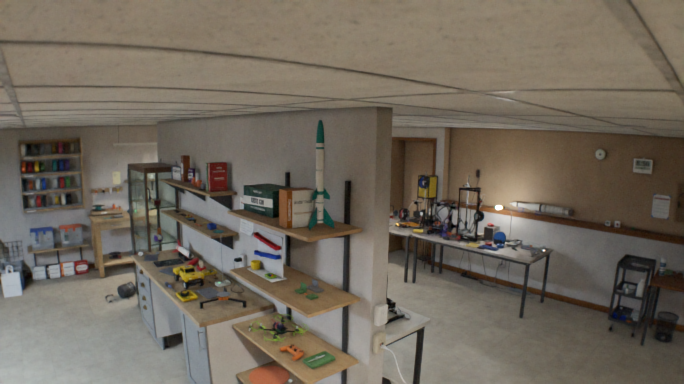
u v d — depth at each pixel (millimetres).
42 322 4125
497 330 4479
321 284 2494
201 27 520
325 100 1791
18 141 5010
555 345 4038
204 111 2702
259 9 449
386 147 2207
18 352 3412
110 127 6130
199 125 3892
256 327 2739
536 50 603
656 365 3378
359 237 2304
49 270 5498
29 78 828
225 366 2838
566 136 5187
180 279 3472
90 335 4004
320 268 2597
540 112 2020
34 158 5199
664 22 368
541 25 460
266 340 2492
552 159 5370
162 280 3420
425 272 6546
